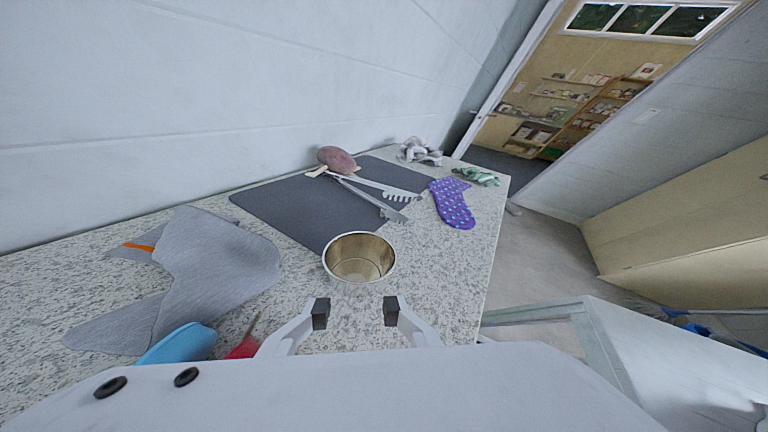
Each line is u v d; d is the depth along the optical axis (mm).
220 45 210
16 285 157
